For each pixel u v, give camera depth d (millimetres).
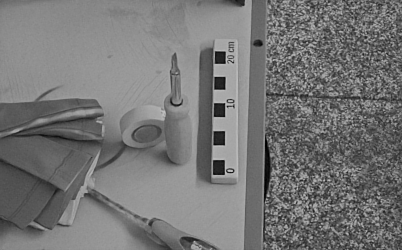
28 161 921
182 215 940
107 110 1022
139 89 1040
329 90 1868
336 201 1710
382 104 1845
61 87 1042
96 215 941
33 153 927
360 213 1694
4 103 978
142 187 961
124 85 1043
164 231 902
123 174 971
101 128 980
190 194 955
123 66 1060
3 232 930
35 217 917
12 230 931
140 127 959
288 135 1801
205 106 1024
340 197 1715
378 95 1859
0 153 924
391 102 1848
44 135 963
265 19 1102
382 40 1948
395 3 2012
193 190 958
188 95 1034
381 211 1696
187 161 980
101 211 944
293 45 1942
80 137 961
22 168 917
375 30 1965
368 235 1666
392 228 1674
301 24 1977
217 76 1029
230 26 1096
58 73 1055
